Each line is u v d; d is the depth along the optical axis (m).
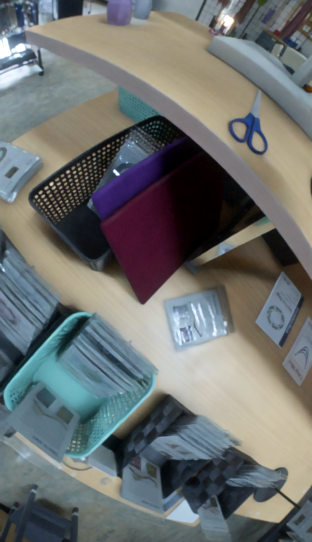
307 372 0.575
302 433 0.570
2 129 1.126
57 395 0.386
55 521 0.811
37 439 0.259
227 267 0.523
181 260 0.461
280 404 0.543
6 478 0.939
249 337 0.524
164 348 0.461
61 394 0.389
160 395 0.449
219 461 0.442
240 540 1.385
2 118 1.122
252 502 0.497
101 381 0.329
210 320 0.494
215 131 0.159
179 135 0.368
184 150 0.257
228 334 0.500
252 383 0.518
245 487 0.426
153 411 0.432
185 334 0.469
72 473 0.679
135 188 0.241
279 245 0.533
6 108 1.131
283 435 0.543
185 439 0.336
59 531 0.761
